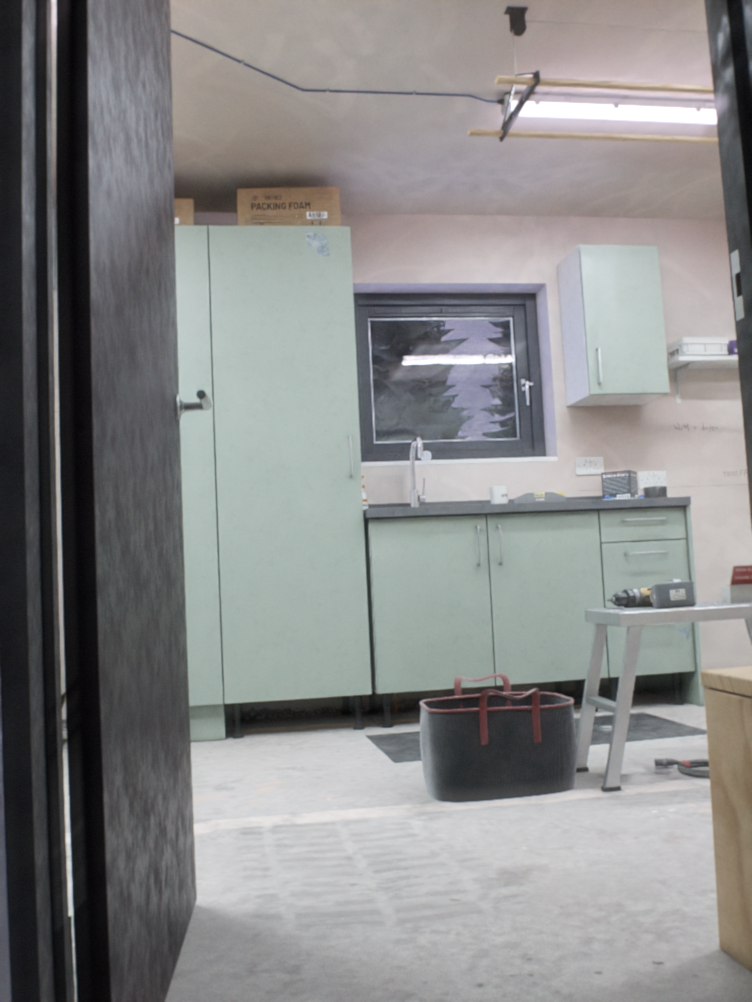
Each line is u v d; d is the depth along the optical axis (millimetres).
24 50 993
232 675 3810
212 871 2109
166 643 1639
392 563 3947
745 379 1221
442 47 3183
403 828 2396
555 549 4058
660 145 4023
